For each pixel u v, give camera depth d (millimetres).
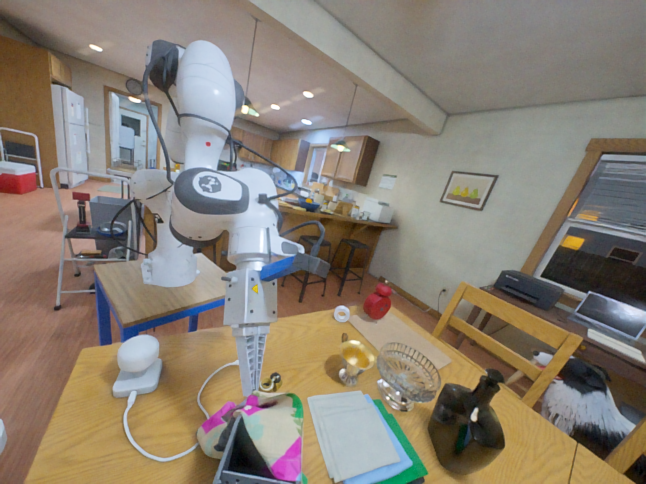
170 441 358
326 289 2694
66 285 1649
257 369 320
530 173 2020
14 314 1305
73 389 391
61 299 1510
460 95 2175
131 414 379
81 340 1264
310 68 2428
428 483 391
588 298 1664
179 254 736
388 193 3363
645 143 1496
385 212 3016
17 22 3141
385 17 1476
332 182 4544
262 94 3703
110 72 4553
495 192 2241
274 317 362
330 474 364
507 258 2141
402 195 3157
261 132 6573
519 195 2081
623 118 1589
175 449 349
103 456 320
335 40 1662
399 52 1790
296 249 378
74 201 3392
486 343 918
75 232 1519
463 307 2449
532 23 1234
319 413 460
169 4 1915
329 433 424
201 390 446
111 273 734
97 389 401
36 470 288
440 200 2688
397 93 2152
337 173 3913
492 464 449
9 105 3166
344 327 782
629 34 1134
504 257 2161
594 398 996
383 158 3467
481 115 2365
